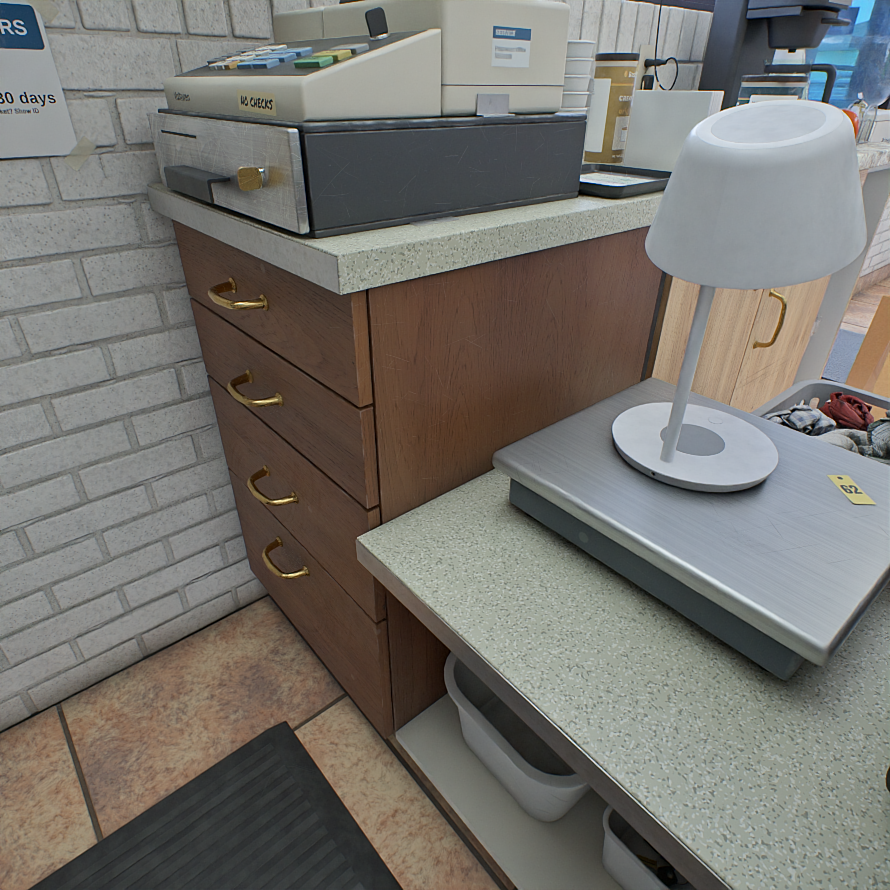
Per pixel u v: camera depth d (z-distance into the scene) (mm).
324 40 703
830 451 720
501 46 637
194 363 1038
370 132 564
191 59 852
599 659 562
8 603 1002
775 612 499
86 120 799
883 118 1693
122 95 820
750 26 1413
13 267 817
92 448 984
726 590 523
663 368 1144
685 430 728
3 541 952
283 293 685
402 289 603
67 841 928
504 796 878
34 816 959
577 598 628
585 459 701
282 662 1217
